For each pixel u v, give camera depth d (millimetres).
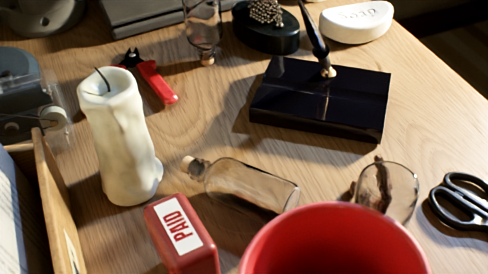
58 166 468
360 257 324
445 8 2050
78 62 587
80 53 600
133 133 389
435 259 382
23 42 626
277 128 494
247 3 615
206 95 533
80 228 416
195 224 329
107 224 418
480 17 1996
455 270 373
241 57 580
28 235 342
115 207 431
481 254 382
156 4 619
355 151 468
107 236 410
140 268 387
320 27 584
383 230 301
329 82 509
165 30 627
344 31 572
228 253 395
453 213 412
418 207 419
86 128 504
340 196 431
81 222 420
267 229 296
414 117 498
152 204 342
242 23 582
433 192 417
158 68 571
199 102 526
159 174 444
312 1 661
